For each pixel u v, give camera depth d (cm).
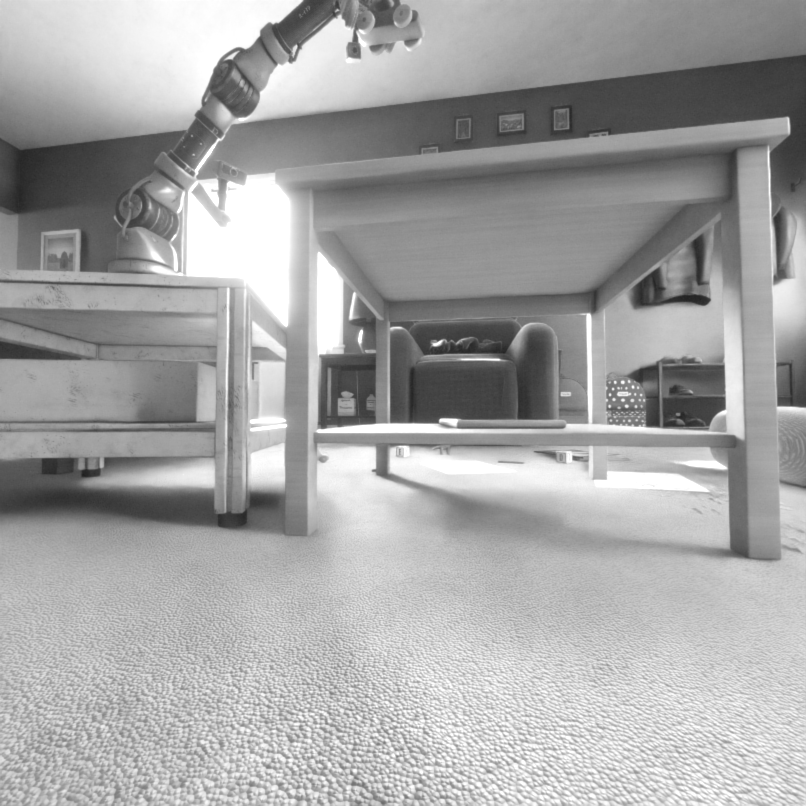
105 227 358.4
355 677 25.0
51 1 240.6
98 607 34.0
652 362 284.3
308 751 19.5
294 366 54.9
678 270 272.0
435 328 269.3
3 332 78.0
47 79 296.6
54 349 91.5
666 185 49.2
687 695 23.4
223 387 58.2
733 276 47.9
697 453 173.1
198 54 275.8
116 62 282.2
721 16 249.2
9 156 366.4
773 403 45.7
